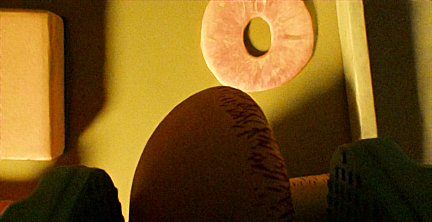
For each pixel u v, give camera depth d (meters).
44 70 0.239
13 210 0.071
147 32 0.273
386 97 0.279
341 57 0.279
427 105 0.280
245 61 0.271
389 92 0.279
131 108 0.277
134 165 0.280
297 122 0.282
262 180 0.074
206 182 0.077
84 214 0.074
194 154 0.080
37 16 0.237
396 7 0.274
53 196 0.073
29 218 0.068
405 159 0.074
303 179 0.110
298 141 0.283
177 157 0.083
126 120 0.277
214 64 0.270
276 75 0.272
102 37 0.272
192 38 0.274
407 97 0.279
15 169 0.277
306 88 0.280
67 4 0.269
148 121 0.278
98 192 0.086
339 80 0.281
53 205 0.071
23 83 0.239
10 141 0.242
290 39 0.271
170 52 0.275
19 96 0.240
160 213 0.082
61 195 0.075
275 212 0.073
